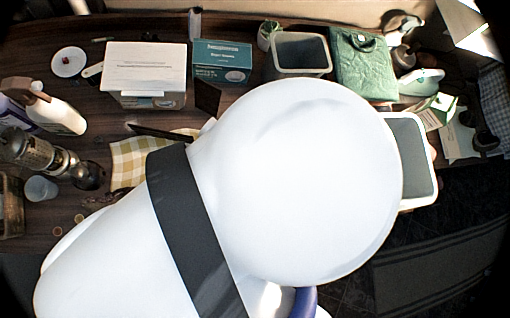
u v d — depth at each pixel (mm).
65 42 683
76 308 60
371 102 777
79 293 61
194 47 657
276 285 97
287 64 776
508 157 951
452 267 1901
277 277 71
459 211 2049
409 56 1040
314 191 69
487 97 1031
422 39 1047
